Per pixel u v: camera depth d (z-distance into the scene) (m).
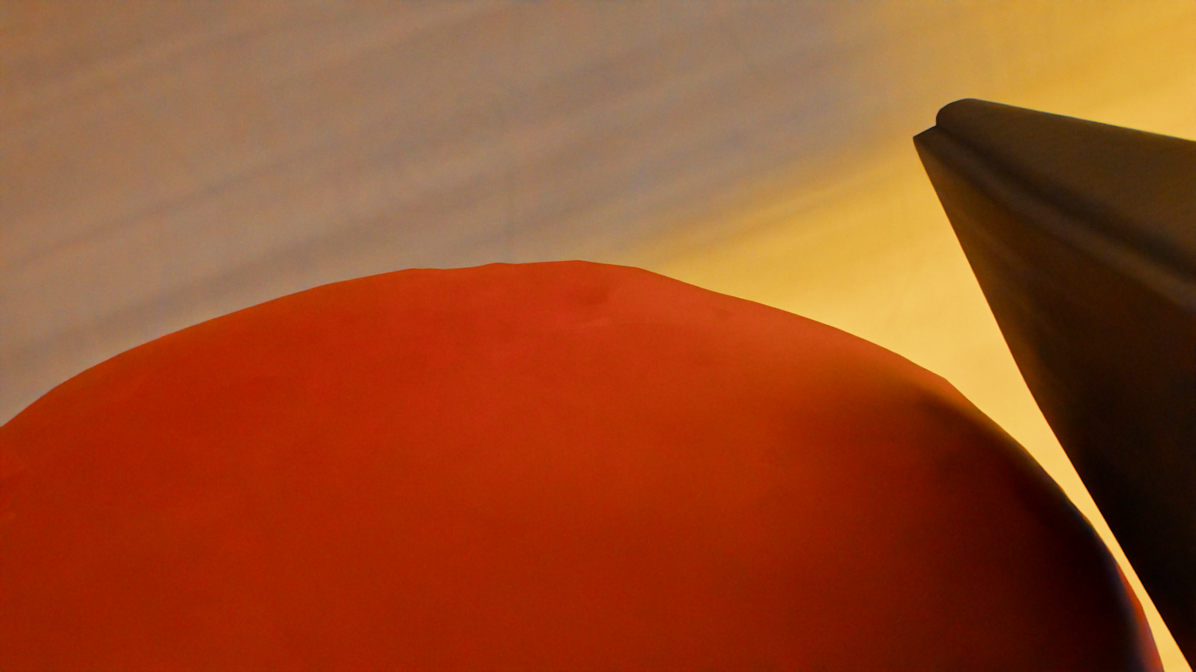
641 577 0.085
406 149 0.174
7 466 0.091
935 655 0.087
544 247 0.182
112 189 0.167
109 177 0.167
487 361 0.091
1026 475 0.098
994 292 0.099
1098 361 0.084
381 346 0.092
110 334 0.171
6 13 0.159
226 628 0.082
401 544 0.084
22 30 0.160
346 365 0.091
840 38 0.184
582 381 0.091
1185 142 0.082
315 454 0.087
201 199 0.170
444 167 0.176
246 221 0.172
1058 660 0.090
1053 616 0.091
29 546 0.086
